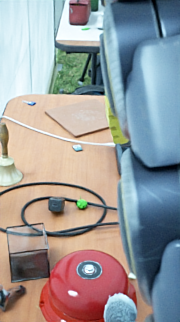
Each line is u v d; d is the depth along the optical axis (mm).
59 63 4072
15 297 878
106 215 1095
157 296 129
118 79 147
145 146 136
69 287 807
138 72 142
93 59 2259
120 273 841
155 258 129
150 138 135
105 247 1002
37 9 2662
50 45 3527
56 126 1472
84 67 3663
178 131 134
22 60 2136
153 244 129
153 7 151
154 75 140
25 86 2256
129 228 132
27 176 1227
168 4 150
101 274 831
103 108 1571
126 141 482
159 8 150
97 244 1009
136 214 130
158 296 129
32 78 2516
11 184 1188
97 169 1264
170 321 126
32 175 1232
